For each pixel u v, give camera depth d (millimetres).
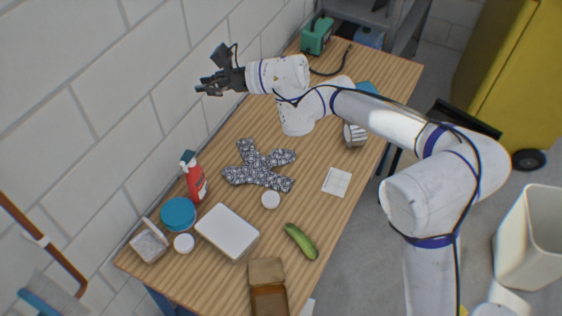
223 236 1493
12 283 1137
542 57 2201
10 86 913
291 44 2196
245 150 1774
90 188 1271
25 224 1017
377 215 2637
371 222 2608
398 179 794
